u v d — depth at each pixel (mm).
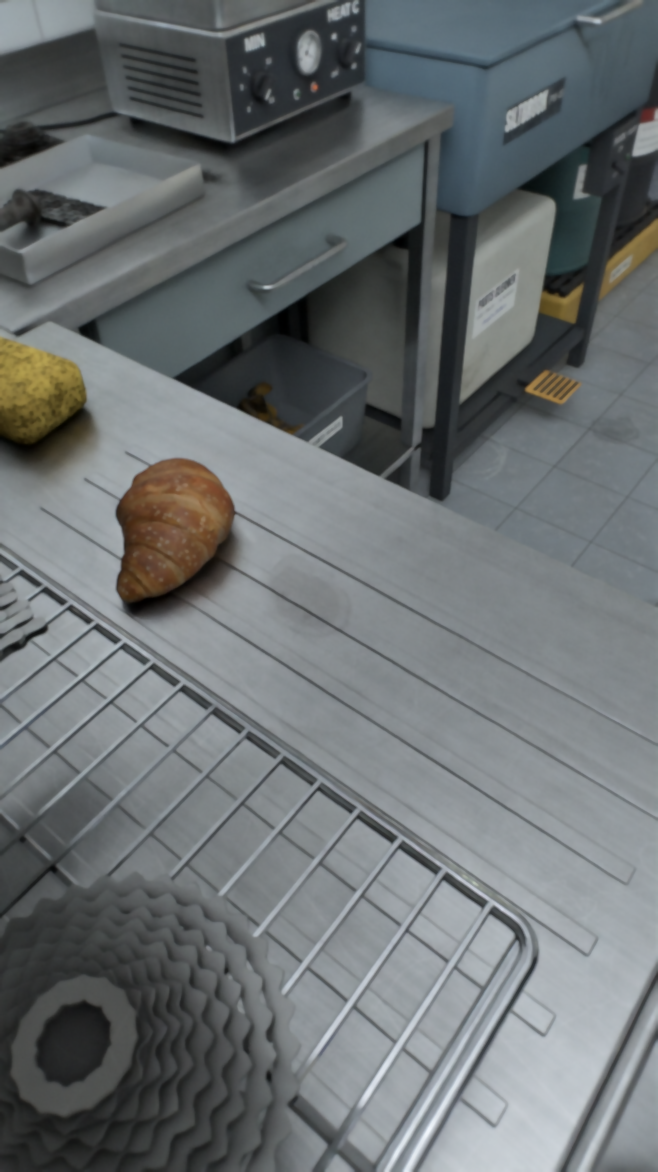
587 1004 377
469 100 1308
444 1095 270
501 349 2058
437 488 1942
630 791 449
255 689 507
